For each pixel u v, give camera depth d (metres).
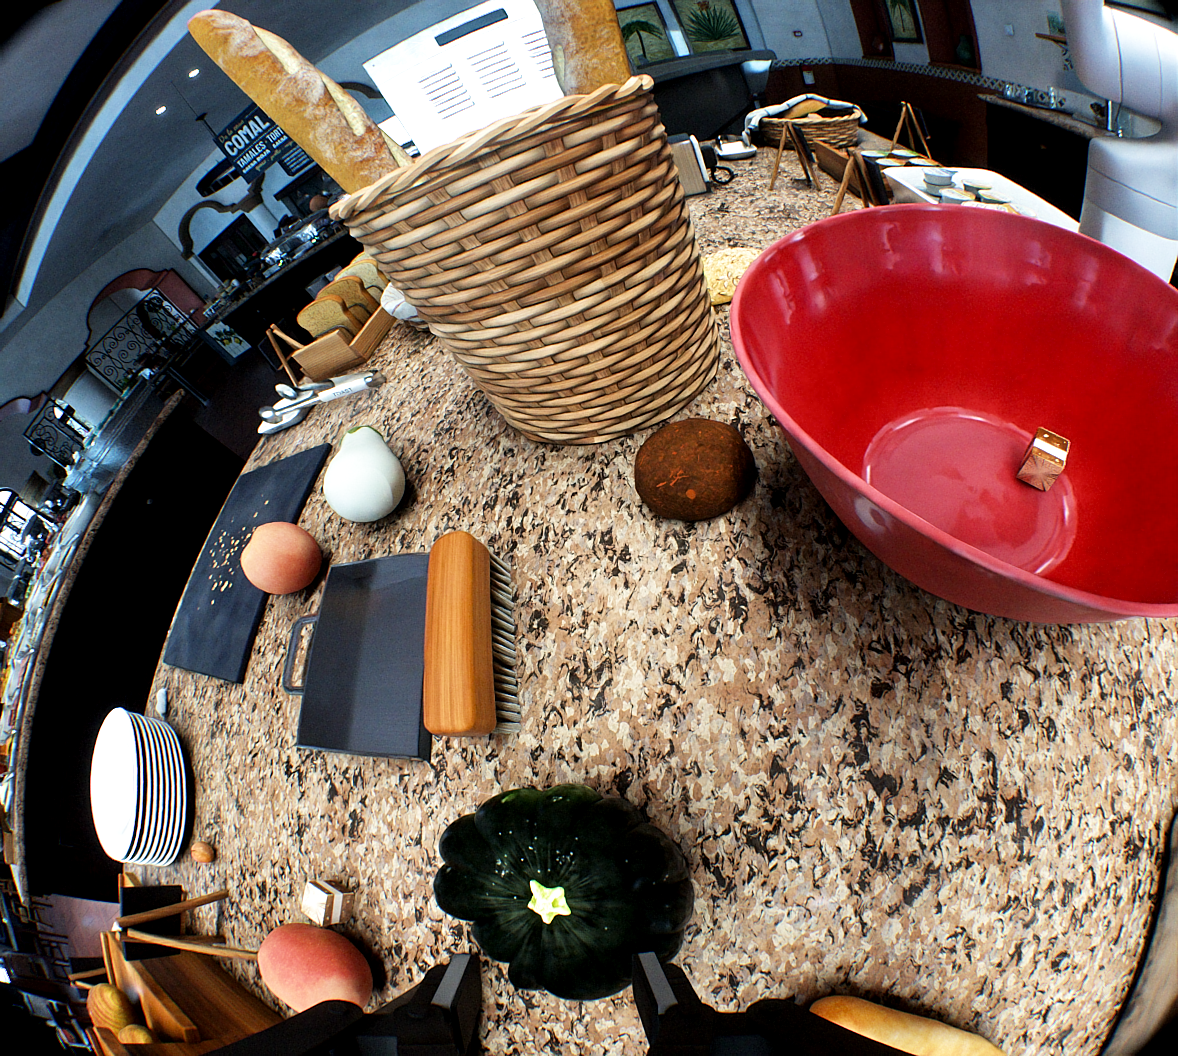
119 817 0.242
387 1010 0.097
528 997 0.154
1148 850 0.076
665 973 0.085
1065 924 0.081
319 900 0.195
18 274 2.168
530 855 0.169
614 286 0.254
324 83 0.168
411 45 0.420
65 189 1.597
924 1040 0.060
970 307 0.230
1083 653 0.164
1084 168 0.776
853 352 0.264
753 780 0.204
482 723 0.222
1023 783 0.145
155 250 5.228
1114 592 0.132
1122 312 0.142
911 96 2.315
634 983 0.087
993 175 0.362
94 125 1.168
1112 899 0.072
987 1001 0.072
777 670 0.233
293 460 0.549
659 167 0.220
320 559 0.398
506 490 0.380
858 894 0.149
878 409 0.282
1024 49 0.755
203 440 1.852
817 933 0.143
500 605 0.313
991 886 0.120
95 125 1.176
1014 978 0.074
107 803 0.258
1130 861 0.080
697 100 0.942
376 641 0.334
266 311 3.309
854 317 0.252
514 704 0.267
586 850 0.165
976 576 0.108
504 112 0.568
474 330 0.280
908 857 0.151
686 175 0.615
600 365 0.300
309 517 0.471
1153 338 0.127
